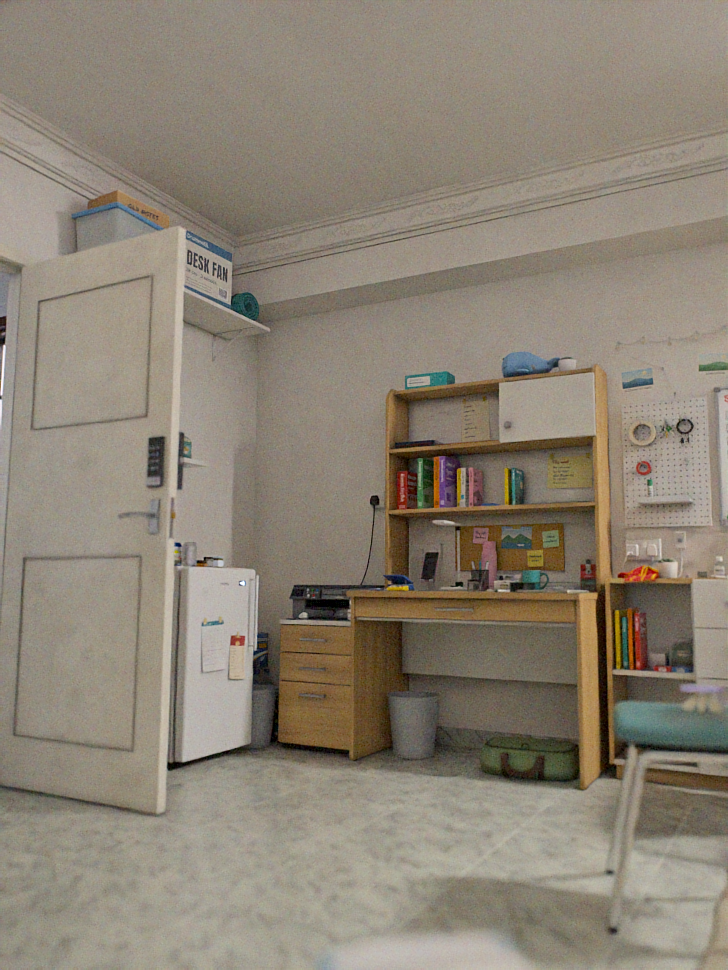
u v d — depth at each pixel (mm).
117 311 3046
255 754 3701
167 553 2805
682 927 1850
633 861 2293
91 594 2950
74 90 3131
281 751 3772
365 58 2928
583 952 1719
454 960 737
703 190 3412
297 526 4511
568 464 3808
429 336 4249
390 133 3413
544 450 3871
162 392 2893
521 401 3695
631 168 3532
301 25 2758
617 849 2182
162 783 2727
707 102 3178
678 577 3411
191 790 3046
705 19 2714
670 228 3480
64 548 3042
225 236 4388
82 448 3055
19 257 3327
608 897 2025
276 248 4411
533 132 3397
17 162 3356
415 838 2487
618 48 2864
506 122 3325
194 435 4241
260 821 2653
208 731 3478
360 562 4297
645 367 3705
